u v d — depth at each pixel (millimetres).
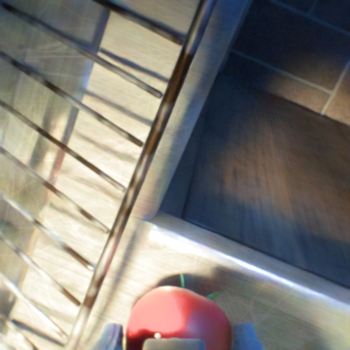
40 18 253
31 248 306
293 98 1139
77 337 267
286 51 1102
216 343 254
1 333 334
